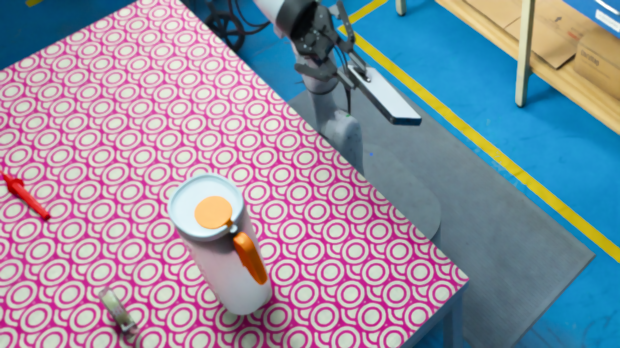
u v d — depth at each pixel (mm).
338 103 2634
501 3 2720
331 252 1291
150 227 1308
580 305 2165
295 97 2642
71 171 1379
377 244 1306
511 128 2598
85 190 1352
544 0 2742
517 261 2247
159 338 1176
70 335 1172
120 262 1260
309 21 1049
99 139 1431
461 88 2714
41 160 1392
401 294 1244
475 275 2209
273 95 1525
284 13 1021
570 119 2638
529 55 2486
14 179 1318
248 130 1462
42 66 1550
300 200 1359
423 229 1917
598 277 2228
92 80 1530
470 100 2677
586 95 2459
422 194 1989
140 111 1481
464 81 2738
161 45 1606
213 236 1021
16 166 1380
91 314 1197
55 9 2894
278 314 1211
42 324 1182
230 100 1511
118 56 1579
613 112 2414
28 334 1170
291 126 1473
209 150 1425
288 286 1245
